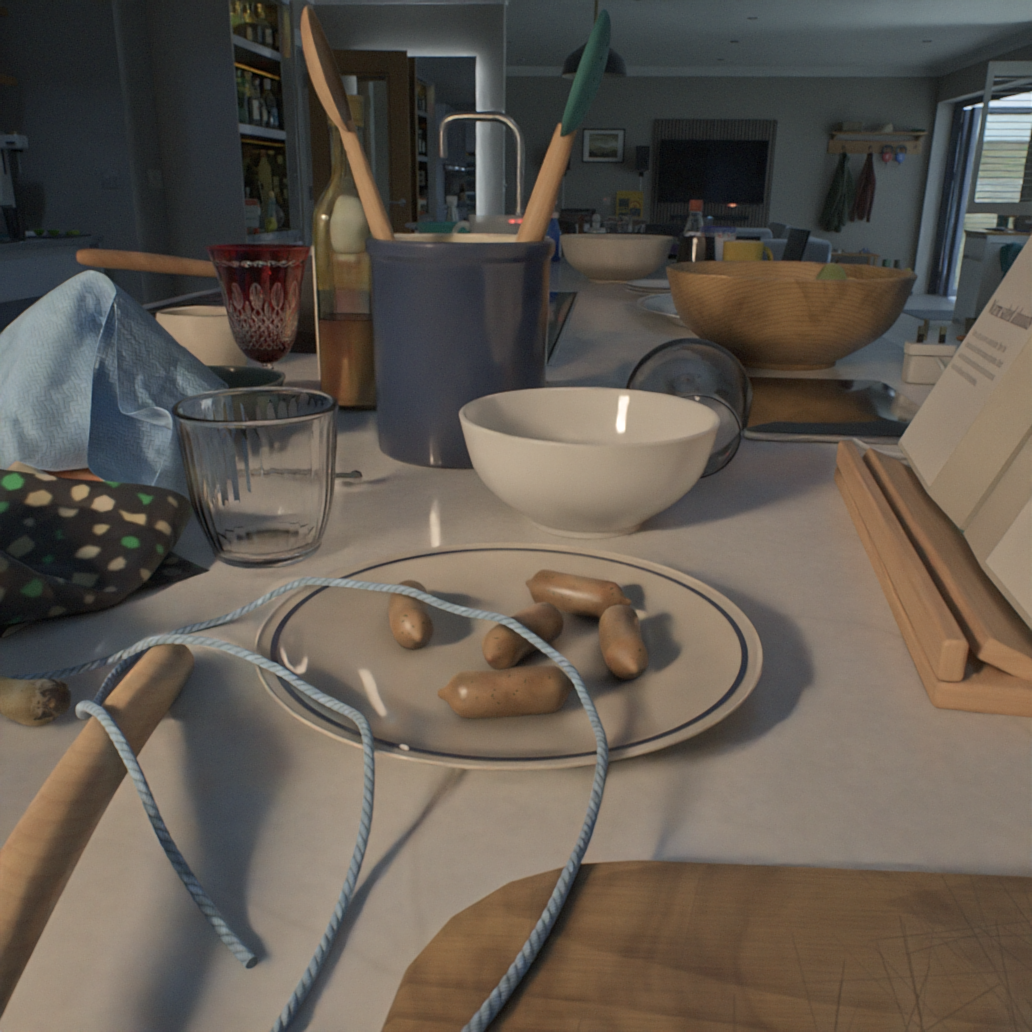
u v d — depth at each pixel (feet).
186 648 1.246
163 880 0.906
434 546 1.763
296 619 1.335
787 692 1.263
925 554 1.535
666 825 0.995
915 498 1.822
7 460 1.825
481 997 0.706
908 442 2.157
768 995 0.711
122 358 1.905
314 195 23.535
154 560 1.563
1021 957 0.749
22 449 1.832
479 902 0.802
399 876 0.916
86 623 1.435
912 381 3.332
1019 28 26.791
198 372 2.072
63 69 14.411
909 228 37.142
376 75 22.695
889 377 3.454
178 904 0.876
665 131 36.872
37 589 1.378
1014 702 1.200
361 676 1.236
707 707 1.118
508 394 2.017
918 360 3.308
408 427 2.230
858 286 3.239
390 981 0.794
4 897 0.732
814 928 0.776
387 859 0.939
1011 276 2.043
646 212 37.935
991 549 1.478
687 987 0.717
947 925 0.781
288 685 1.150
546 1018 0.688
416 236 2.421
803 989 0.716
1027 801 1.042
